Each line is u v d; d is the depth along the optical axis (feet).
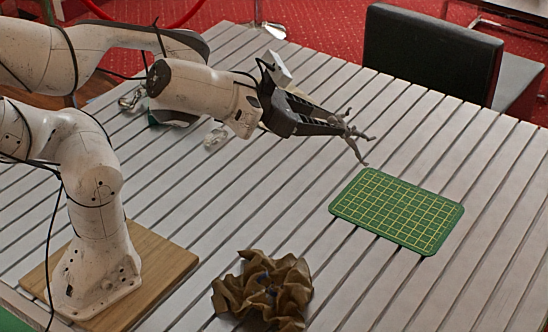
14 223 5.530
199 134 6.477
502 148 6.329
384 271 5.147
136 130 6.522
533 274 5.133
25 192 5.829
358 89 7.097
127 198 5.770
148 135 6.461
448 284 5.051
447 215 5.614
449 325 4.761
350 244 5.364
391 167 6.107
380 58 8.381
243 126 3.830
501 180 5.974
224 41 7.870
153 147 6.318
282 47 7.809
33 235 5.425
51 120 4.116
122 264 4.823
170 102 3.749
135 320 4.755
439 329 4.782
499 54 7.479
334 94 7.021
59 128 4.221
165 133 6.535
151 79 3.779
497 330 4.730
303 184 5.921
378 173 6.028
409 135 6.513
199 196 5.794
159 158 6.192
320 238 5.414
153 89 3.736
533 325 4.764
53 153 4.289
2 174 6.007
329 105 6.865
